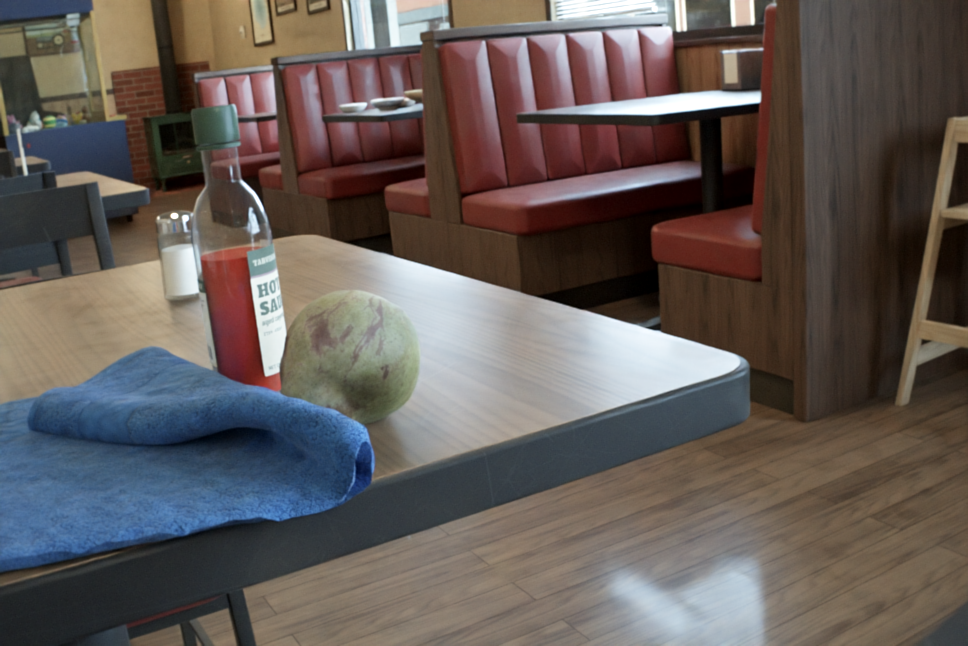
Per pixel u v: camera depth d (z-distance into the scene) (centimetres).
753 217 250.7
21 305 96.2
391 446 50.4
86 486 45.0
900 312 257.1
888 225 248.5
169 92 989.9
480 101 379.0
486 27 384.6
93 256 628.1
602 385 56.4
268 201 596.7
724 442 240.2
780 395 255.1
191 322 81.5
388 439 51.4
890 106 241.1
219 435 50.2
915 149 248.7
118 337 78.9
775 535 192.4
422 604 181.1
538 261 358.6
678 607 171.3
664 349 61.9
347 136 548.2
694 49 417.1
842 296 244.5
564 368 60.1
